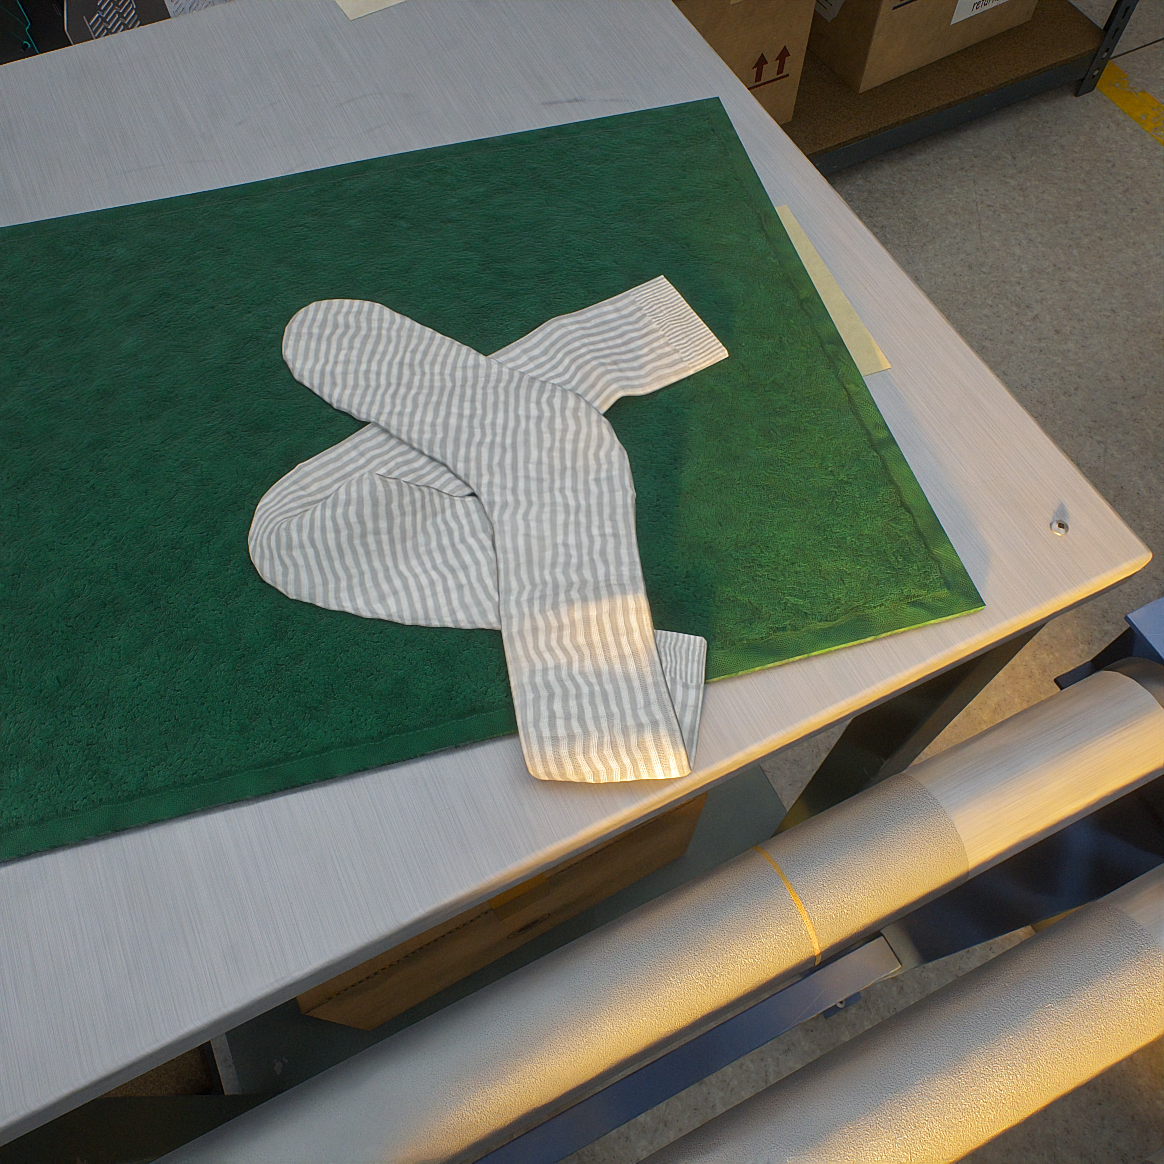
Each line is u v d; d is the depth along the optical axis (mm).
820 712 395
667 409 460
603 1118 802
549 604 398
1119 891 381
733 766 390
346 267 504
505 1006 349
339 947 355
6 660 404
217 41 597
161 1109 653
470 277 500
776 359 473
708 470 444
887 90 1752
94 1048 341
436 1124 331
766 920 358
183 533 431
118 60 589
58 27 1532
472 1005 354
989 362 1593
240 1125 339
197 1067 960
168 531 432
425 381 459
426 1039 346
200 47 595
